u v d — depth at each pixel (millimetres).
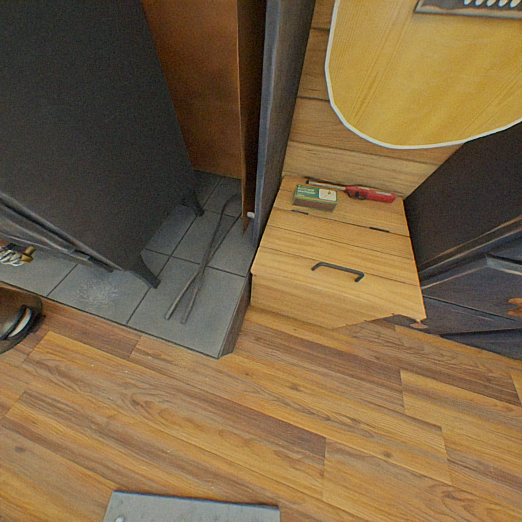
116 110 217
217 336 355
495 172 296
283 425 582
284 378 649
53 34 152
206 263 424
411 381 651
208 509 481
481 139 336
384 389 637
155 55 246
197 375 649
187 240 478
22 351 679
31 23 140
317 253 404
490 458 551
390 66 228
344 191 510
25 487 504
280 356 686
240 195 576
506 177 279
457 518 489
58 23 153
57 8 150
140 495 492
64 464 528
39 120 158
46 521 474
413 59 219
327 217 464
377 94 252
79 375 642
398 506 498
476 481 525
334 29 217
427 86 233
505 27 186
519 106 225
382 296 353
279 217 460
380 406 612
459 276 337
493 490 517
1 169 146
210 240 459
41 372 645
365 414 600
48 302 778
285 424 583
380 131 285
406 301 349
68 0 155
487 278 321
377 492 511
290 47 202
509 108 229
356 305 428
